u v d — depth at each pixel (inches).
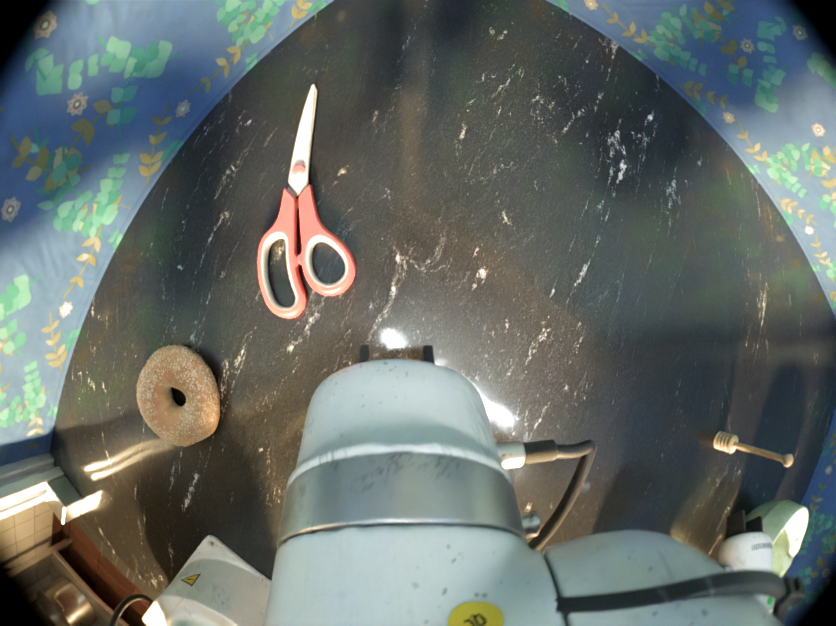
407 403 4.55
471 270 10.55
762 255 11.53
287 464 9.85
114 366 9.61
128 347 9.71
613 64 11.62
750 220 11.60
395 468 3.17
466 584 2.26
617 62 11.65
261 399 9.94
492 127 10.93
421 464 3.23
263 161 10.42
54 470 8.46
